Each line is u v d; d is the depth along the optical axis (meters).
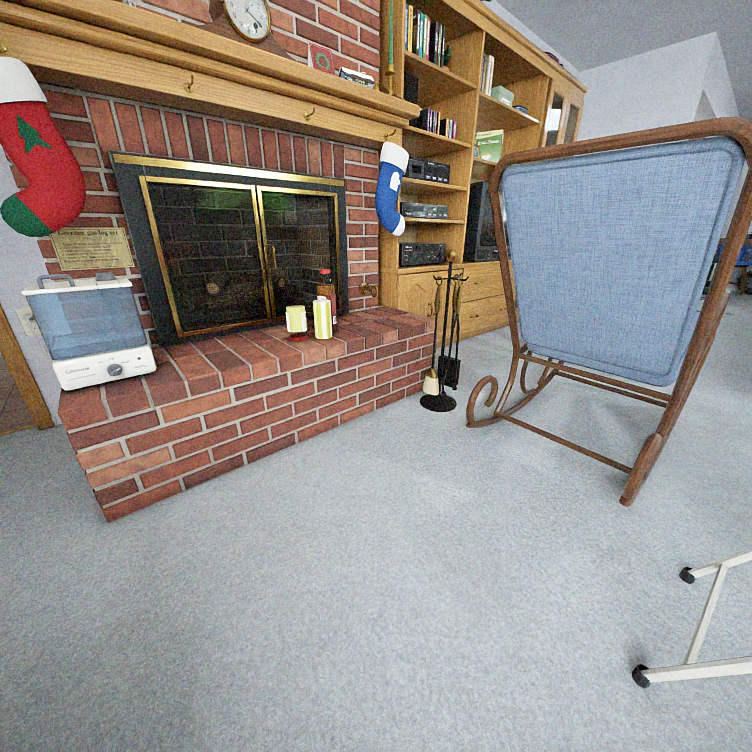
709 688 0.602
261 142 1.276
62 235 0.989
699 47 2.663
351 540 0.912
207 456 1.085
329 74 1.157
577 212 0.826
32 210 0.813
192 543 0.897
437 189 2.064
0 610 0.722
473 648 0.670
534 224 0.928
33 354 1.325
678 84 2.815
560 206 0.844
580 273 0.939
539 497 1.065
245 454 1.186
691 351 0.874
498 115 2.239
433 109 2.126
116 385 0.929
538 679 0.621
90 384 0.898
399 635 0.693
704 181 0.623
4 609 0.725
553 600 0.760
